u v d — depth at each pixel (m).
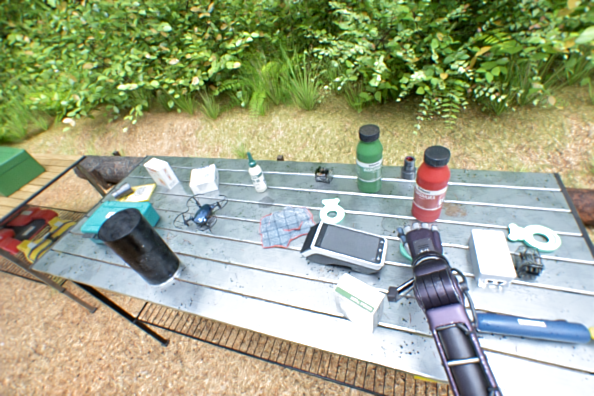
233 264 0.756
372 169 0.772
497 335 0.520
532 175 0.777
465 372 0.380
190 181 1.061
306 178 0.945
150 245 0.665
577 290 0.550
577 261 0.591
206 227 0.866
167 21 2.843
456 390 0.373
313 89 2.330
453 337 0.400
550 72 2.038
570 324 0.483
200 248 0.809
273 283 0.686
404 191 0.823
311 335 0.583
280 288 0.673
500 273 0.561
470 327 0.390
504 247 0.599
